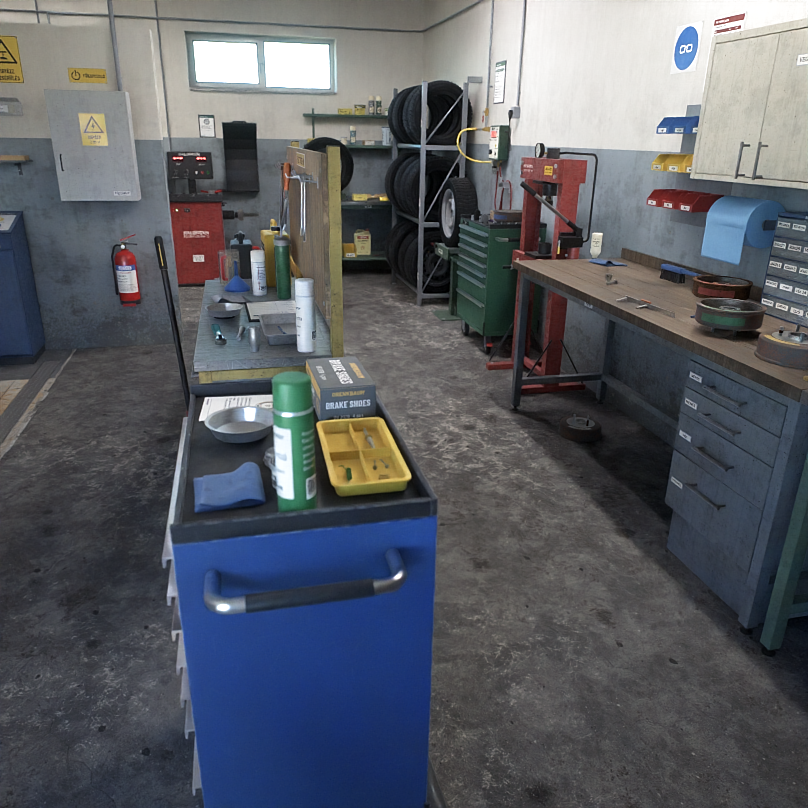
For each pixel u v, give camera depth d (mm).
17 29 4497
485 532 2923
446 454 3633
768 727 1971
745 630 2347
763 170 2650
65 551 2738
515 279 5112
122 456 3545
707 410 2444
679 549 2750
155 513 3022
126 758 1839
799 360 2141
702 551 2609
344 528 1154
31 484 3255
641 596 2528
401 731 1349
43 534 2851
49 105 4529
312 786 1346
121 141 4700
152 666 2157
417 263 6673
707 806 1734
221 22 7322
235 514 1175
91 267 5114
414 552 1204
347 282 7828
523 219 4646
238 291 3234
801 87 2448
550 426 4018
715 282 2979
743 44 2705
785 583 2136
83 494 3169
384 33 7725
